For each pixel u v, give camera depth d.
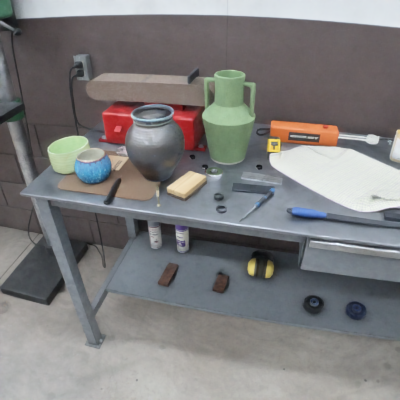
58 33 1.482
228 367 1.547
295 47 1.311
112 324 1.734
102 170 1.101
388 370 1.503
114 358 1.579
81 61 1.486
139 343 1.648
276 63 1.363
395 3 1.141
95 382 1.479
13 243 2.220
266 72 1.392
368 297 1.599
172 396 1.435
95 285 1.944
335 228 0.950
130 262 1.804
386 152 1.316
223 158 1.215
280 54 1.339
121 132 1.332
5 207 2.231
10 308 1.795
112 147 1.350
